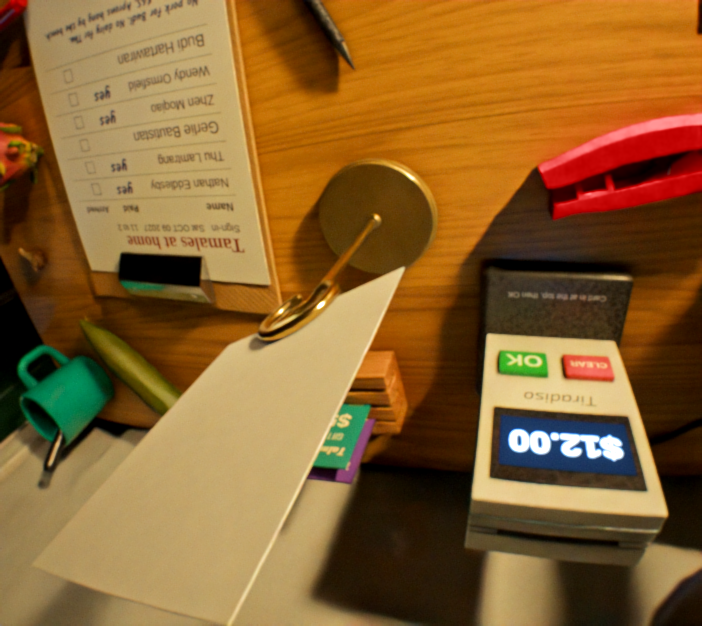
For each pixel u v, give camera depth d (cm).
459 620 26.7
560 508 16.4
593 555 17.1
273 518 7.2
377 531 35.8
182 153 31.8
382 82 25.4
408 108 25.6
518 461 18.8
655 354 26.8
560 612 25.2
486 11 21.7
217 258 35.2
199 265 35.3
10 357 90.6
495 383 24.4
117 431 56.6
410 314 32.1
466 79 23.7
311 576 32.7
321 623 28.7
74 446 54.7
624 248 24.7
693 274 23.7
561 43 21.1
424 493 38.5
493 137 24.7
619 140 20.4
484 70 23.2
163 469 11.8
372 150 27.6
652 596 23.8
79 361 49.2
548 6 20.4
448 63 23.7
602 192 22.1
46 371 79.1
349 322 14.1
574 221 25.2
